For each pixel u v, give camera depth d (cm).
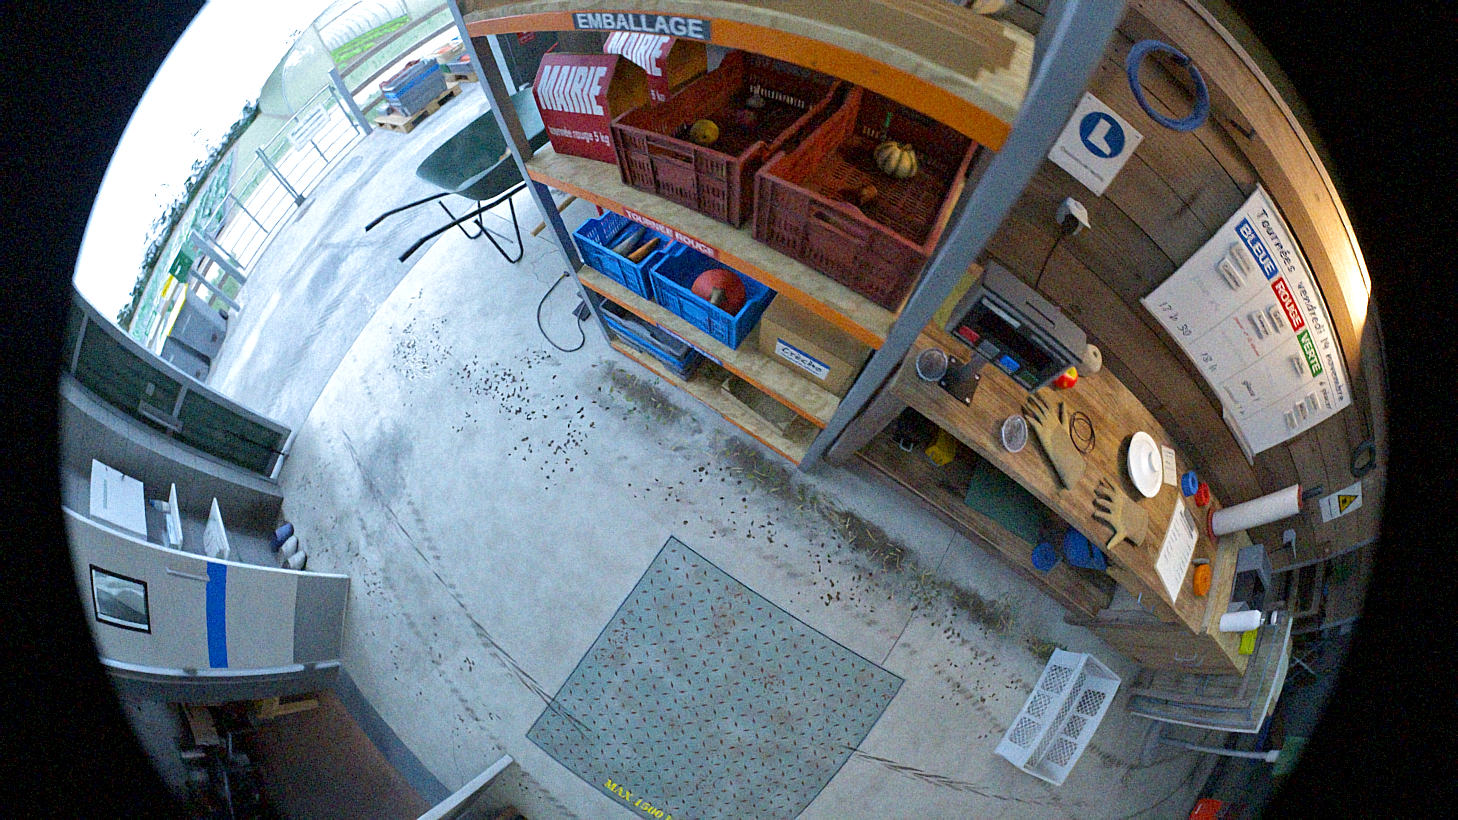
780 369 121.4
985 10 34.4
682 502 169.6
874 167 81.3
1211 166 28.1
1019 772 121.0
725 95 86.9
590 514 168.2
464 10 41.9
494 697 141.7
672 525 166.7
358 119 274.8
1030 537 131.6
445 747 130.5
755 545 163.8
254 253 241.0
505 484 172.2
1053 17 31.8
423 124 287.4
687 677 147.4
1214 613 61.4
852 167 81.0
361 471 173.8
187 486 85.0
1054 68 18.4
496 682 144.1
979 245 41.8
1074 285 84.8
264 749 98.6
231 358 208.6
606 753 135.6
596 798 127.5
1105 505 78.8
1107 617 116.3
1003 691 137.9
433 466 174.8
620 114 71.5
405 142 278.6
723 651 150.7
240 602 77.3
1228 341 47.5
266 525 155.5
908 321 62.3
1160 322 65.0
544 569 160.8
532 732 137.3
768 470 173.0
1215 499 78.2
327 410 185.9
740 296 116.0
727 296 113.3
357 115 269.4
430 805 116.1
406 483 172.0
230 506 122.1
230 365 206.0
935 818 118.0
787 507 168.3
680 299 115.6
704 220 77.0
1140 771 99.9
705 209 76.0
